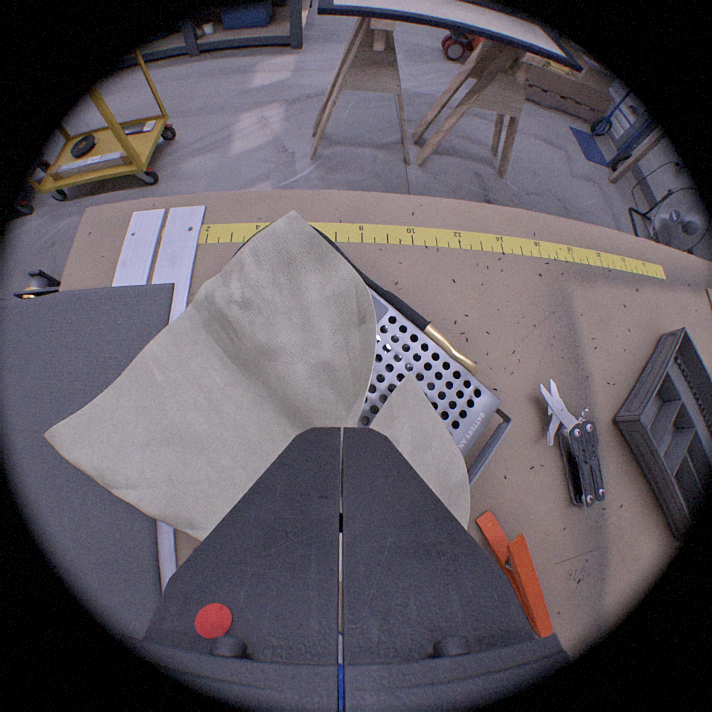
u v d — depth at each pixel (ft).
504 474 0.747
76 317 0.711
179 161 4.342
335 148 4.677
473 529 0.704
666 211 4.395
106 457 0.587
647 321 0.940
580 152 5.608
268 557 0.169
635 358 0.889
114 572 0.558
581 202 5.095
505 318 0.861
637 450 0.765
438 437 0.572
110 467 0.581
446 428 0.602
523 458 0.762
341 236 0.869
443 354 0.662
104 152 3.797
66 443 0.563
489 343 0.835
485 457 0.669
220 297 0.634
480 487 0.733
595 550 0.710
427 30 6.478
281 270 0.608
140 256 0.782
